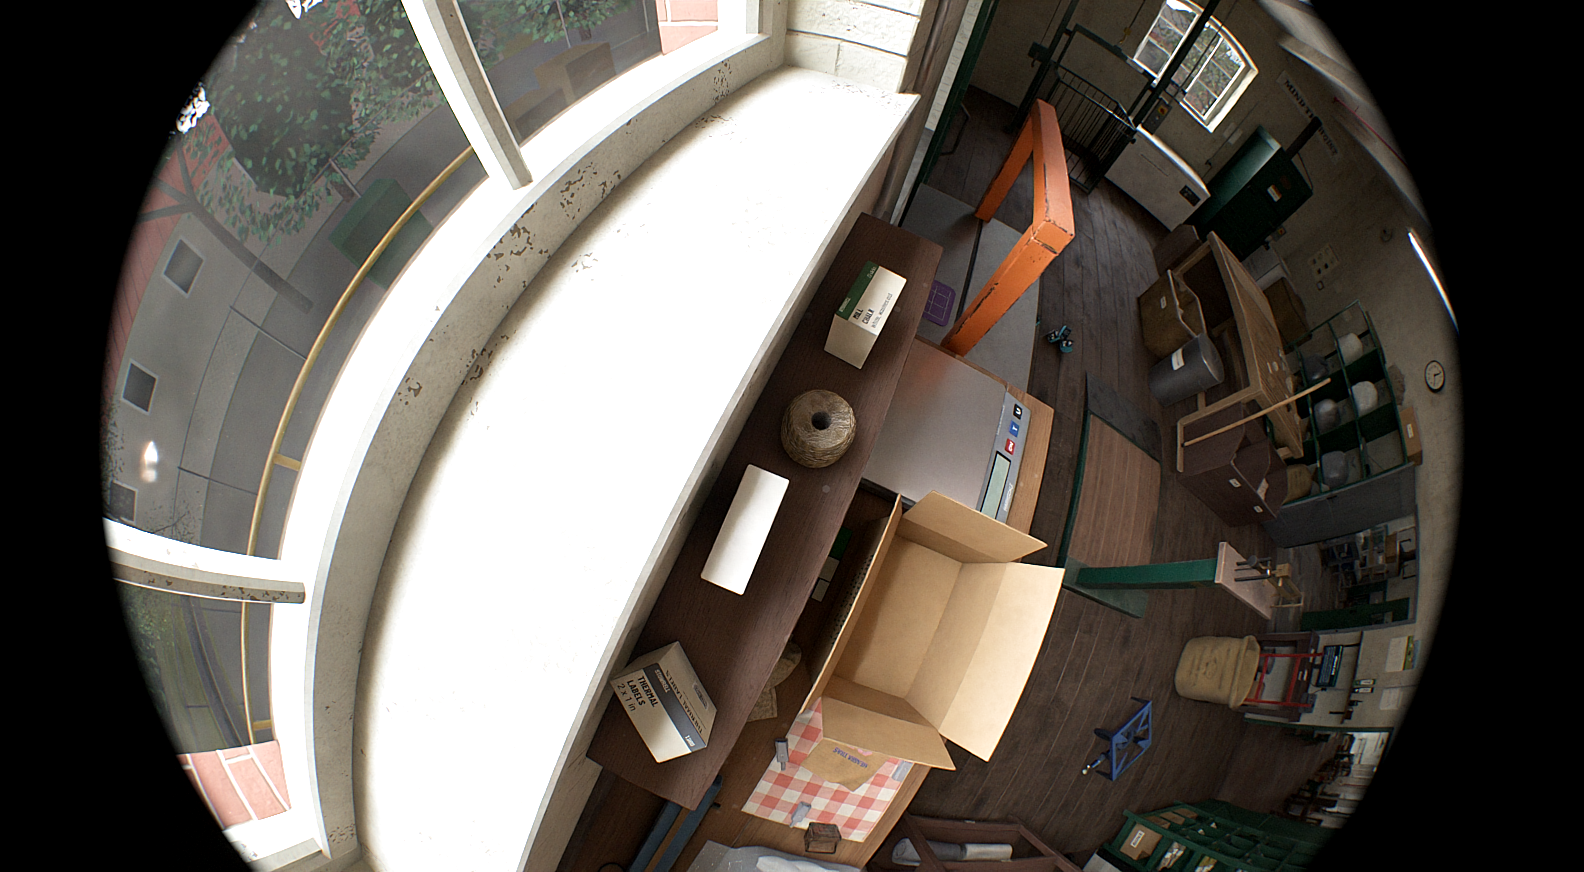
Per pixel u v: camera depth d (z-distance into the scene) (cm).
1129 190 286.3
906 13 30.5
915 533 76.4
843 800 66.9
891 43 36.0
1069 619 163.1
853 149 37.5
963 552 73.7
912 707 68.9
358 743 15.0
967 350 100.9
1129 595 158.3
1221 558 73.3
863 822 64.7
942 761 46.6
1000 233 129.4
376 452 19.1
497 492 24.7
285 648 11.0
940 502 59.6
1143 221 283.0
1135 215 283.5
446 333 22.7
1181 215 257.8
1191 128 186.3
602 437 26.4
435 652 20.4
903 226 125.1
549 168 25.1
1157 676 149.9
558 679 21.3
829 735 47.4
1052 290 225.5
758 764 69.5
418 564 22.3
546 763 19.0
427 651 20.3
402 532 22.9
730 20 33.9
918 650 78.7
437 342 22.1
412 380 20.9
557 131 27.1
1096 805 122.6
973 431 87.0
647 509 25.2
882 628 80.0
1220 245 166.5
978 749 47.3
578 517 24.7
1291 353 194.4
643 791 65.0
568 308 29.4
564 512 24.7
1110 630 160.8
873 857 112.3
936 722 58.6
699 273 30.8
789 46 41.7
